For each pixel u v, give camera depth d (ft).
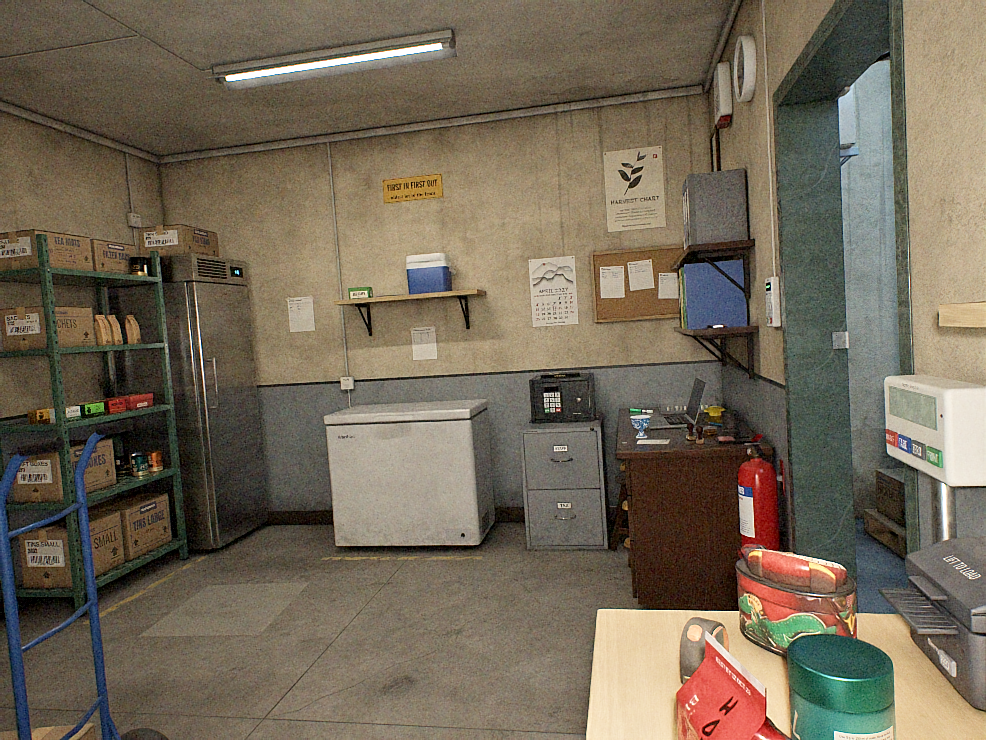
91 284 13.010
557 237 14.178
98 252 12.338
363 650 9.205
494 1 9.392
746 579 2.821
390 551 13.330
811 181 7.856
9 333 11.223
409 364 14.990
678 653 2.795
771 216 8.390
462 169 14.464
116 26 9.393
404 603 10.709
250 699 8.148
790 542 8.500
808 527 8.122
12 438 11.688
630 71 12.397
